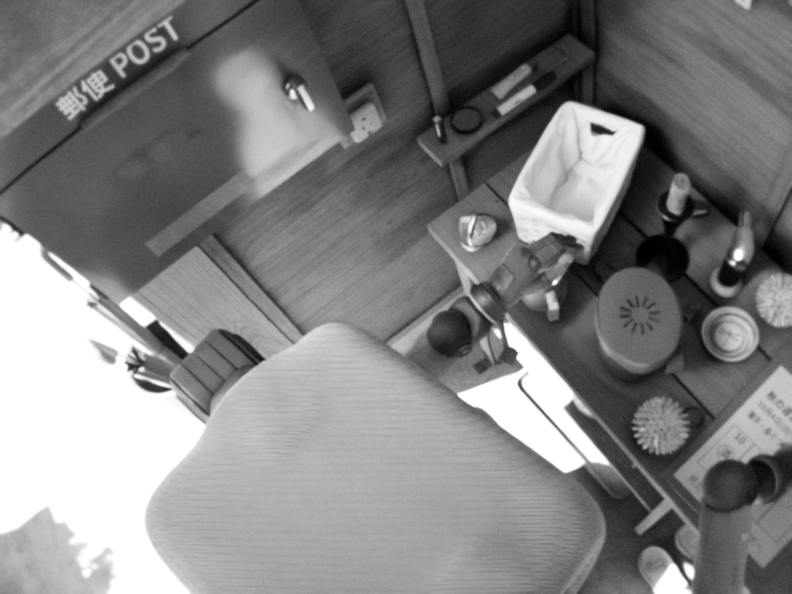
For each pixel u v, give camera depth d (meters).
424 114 1.177
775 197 1.032
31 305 2.354
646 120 1.241
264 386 0.727
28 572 1.934
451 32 1.062
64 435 2.103
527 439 1.797
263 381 0.731
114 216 0.694
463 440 0.682
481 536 0.624
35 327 2.308
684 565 1.581
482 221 1.193
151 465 1.995
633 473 1.381
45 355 2.248
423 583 0.608
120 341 2.200
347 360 0.742
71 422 2.117
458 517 0.639
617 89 1.259
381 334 1.676
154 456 2.005
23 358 2.267
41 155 0.586
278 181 0.809
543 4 1.132
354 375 0.731
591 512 0.648
